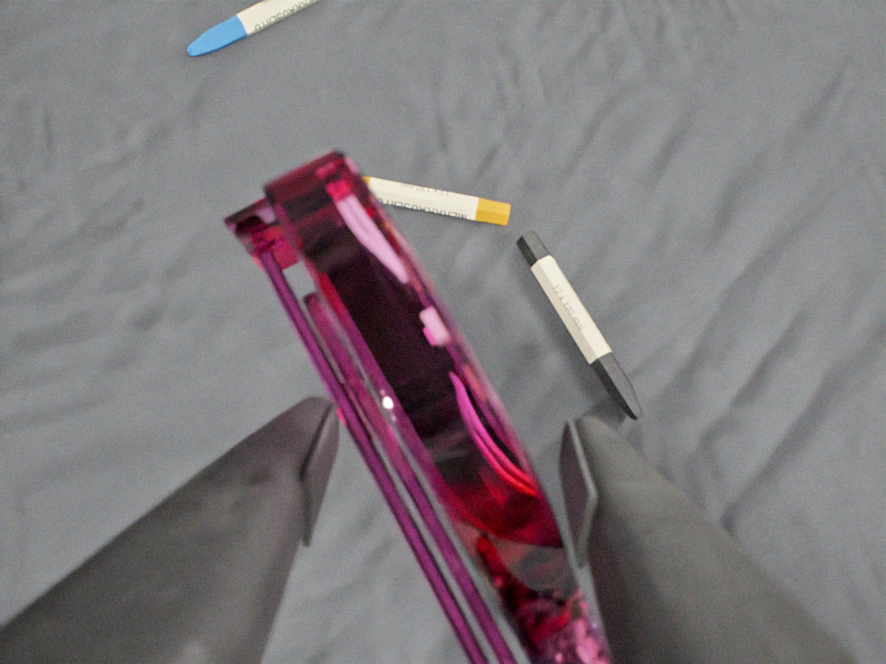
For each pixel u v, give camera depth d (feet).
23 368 1.293
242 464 0.283
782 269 1.381
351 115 1.481
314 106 1.487
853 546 1.213
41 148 1.444
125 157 1.440
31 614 0.202
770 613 0.223
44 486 1.225
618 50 1.546
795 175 1.450
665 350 1.323
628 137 1.474
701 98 1.508
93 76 1.503
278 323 1.328
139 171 1.430
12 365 1.294
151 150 1.446
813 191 1.438
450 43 1.545
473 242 1.389
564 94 1.506
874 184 1.446
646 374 1.307
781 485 1.245
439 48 1.540
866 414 1.289
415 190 1.378
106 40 1.534
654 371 1.309
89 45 1.529
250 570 0.230
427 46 1.541
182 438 1.255
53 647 0.189
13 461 1.238
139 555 0.227
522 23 1.566
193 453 1.247
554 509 1.225
